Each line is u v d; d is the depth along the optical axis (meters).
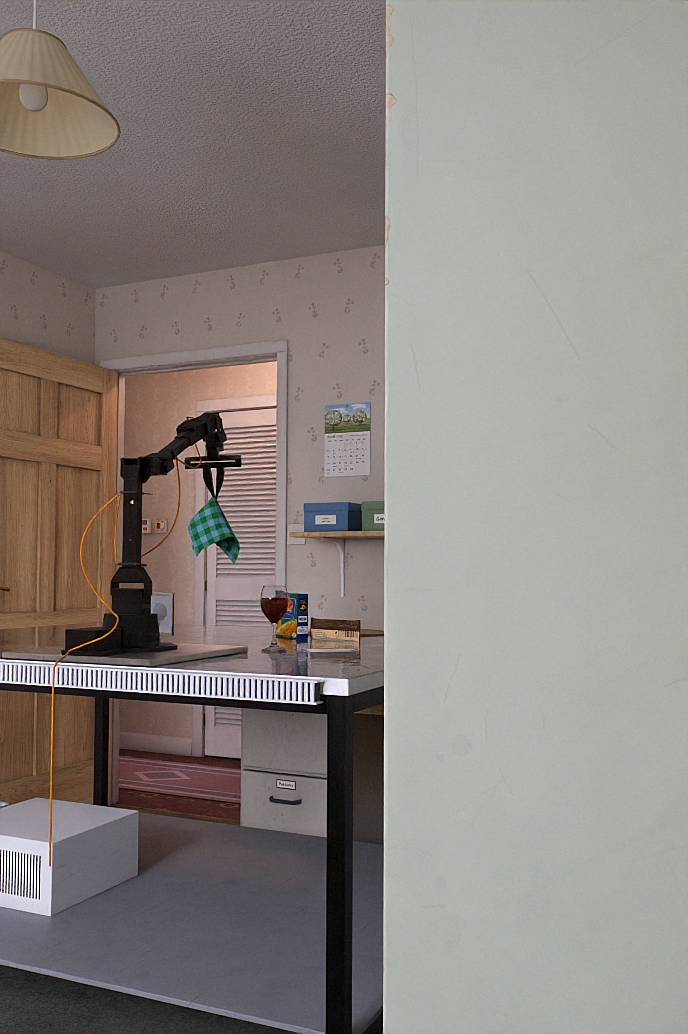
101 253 4.113
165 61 2.551
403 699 0.287
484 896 0.274
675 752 0.253
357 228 3.795
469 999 0.274
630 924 0.256
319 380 4.085
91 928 2.346
